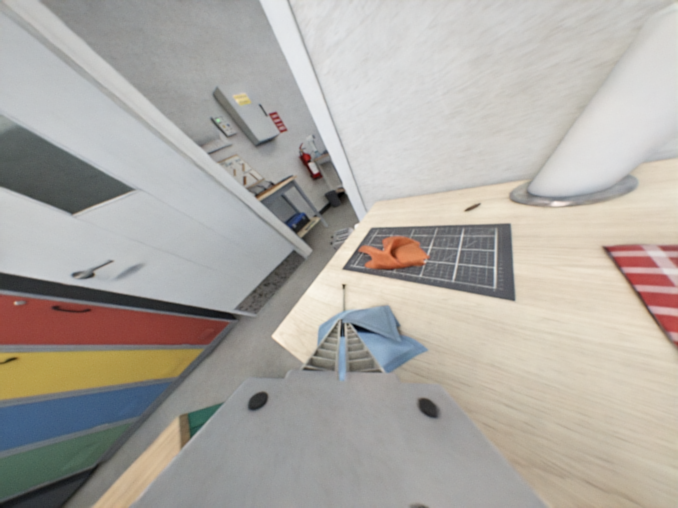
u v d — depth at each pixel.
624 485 0.101
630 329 0.144
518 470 0.117
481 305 0.204
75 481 0.829
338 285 0.333
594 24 0.187
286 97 1.670
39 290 0.670
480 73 0.247
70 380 0.743
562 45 0.205
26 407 0.670
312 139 1.864
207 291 0.993
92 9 0.791
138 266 0.741
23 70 0.475
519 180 0.356
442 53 0.244
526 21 0.200
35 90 0.493
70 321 0.710
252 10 1.292
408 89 0.292
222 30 1.177
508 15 0.200
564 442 0.118
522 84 0.242
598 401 0.125
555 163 0.244
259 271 1.256
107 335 0.803
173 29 1.000
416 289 0.256
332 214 2.370
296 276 1.537
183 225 0.837
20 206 0.511
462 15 0.211
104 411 0.851
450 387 0.162
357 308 0.274
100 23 0.814
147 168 0.700
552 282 0.192
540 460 0.117
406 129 0.348
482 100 0.271
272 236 1.282
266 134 1.488
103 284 0.673
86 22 0.786
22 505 0.718
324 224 2.065
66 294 0.721
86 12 0.781
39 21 0.496
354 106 0.345
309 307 0.320
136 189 0.696
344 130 0.397
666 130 0.174
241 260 1.123
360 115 0.356
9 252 0.513
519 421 0.132
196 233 0.887
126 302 0.878
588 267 0.189
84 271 0.601
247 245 1.134
